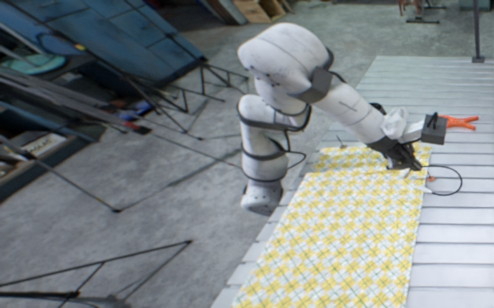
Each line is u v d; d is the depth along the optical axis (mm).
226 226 1301
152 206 1372
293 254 507
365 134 417
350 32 2899
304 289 465
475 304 456
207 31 2869
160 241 1244
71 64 1547
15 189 1421
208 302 1071
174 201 1395
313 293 461
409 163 538
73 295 988
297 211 571
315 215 565
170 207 1370
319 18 3165
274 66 284
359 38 2797
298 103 410
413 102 856
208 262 1180
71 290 1095
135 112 1820
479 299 461
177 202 1391
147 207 1368
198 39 2731
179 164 1570
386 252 512
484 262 505
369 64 2420
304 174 647
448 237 539
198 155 1622
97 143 1681
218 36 2787
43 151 1511
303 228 544
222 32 2857
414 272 491
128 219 1320
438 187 625
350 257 505
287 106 410
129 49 1887
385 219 561
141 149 1650
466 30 2976
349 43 2712
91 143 1681
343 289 466
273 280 474
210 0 2726
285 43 289
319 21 3101
